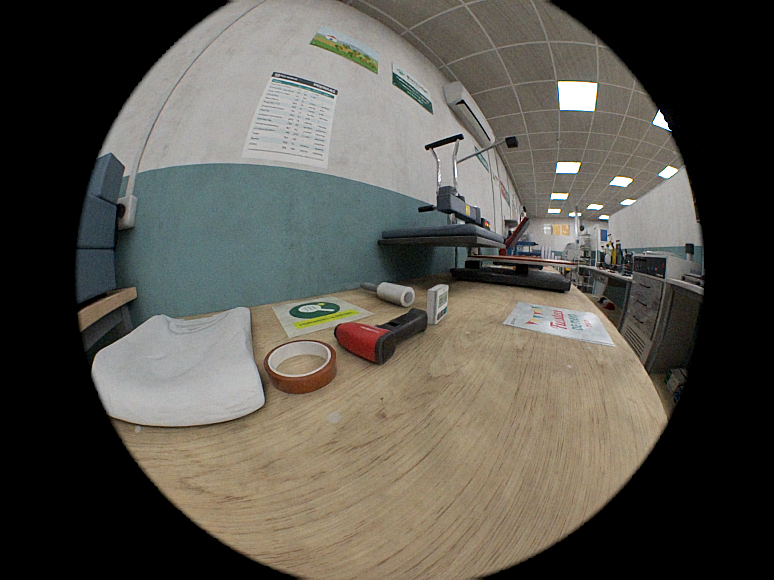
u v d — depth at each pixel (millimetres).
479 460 74
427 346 262
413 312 316
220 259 347
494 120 1753
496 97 1269
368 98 595
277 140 396
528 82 798
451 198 657
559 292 518
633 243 943
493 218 2108
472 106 1135
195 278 293
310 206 525
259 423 97
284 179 447
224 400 85
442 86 1084
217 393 84
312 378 156
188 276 276
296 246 511
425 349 253
